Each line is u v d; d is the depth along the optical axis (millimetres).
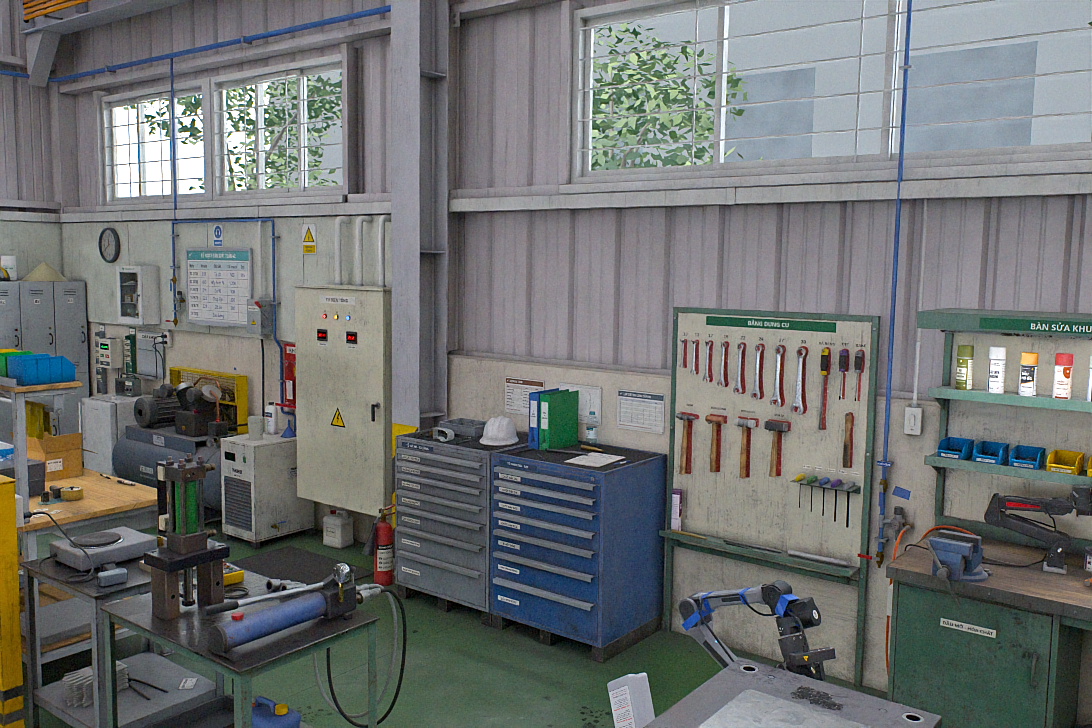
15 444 4233
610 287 5579
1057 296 4150
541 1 5652
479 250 6185
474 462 5253
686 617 2729
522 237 5957
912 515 4439
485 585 5287
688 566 5202
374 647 3485
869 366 4477
